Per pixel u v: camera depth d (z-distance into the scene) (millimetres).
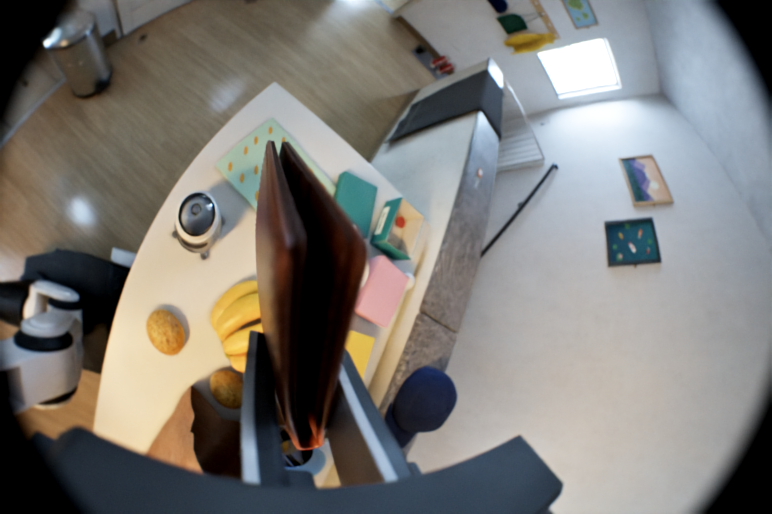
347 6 1409
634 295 859
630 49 817
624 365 719
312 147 459
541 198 1762
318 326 54
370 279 473
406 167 1063
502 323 1490
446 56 1986
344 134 1395
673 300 606
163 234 261
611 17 687
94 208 417
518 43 1563
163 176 697
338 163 500
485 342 1497
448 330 619
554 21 1135
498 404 1168
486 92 992
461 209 688
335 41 1340
